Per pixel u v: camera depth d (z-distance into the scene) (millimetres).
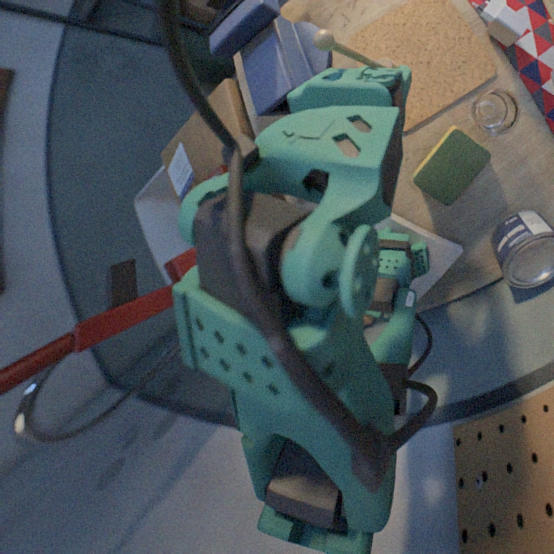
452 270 226
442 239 232
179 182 216
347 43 285
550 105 272
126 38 415
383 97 90
